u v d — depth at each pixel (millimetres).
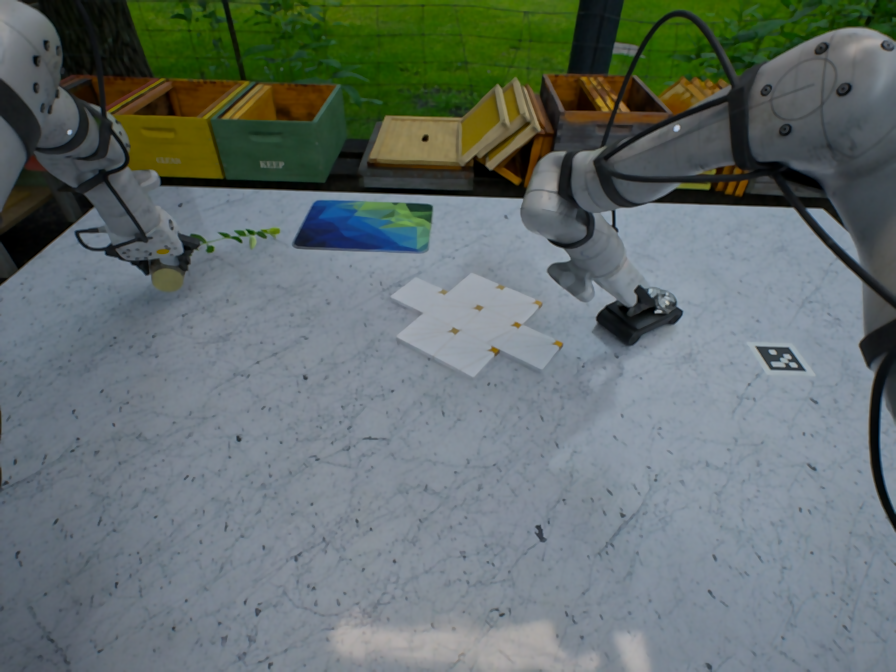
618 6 2453
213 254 1148
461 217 1293
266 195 1371
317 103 2368
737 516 681
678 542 652
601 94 2031
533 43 5837
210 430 777
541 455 750
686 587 610
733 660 553
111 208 735
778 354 921
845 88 329
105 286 1051
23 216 2401
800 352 926
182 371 870
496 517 675
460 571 621
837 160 356
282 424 787
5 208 2408
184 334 942
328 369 878
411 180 2051
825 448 767
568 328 969
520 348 910
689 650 560
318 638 564
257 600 593
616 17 2451
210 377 861
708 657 555
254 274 1091
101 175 678
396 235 1217
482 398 833
